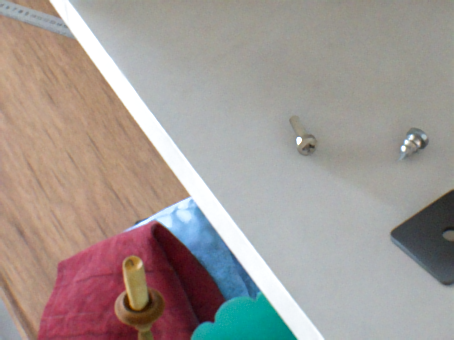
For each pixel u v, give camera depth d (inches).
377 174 16.57
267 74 18.31
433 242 15.44
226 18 19.42
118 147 49.26
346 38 18.93
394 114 17.52
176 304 39.48
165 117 17.61
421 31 19.02
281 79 18.21
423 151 16.90
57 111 51.08
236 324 37.47
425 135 16.73
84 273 41.92
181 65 18.53
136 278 34.89
